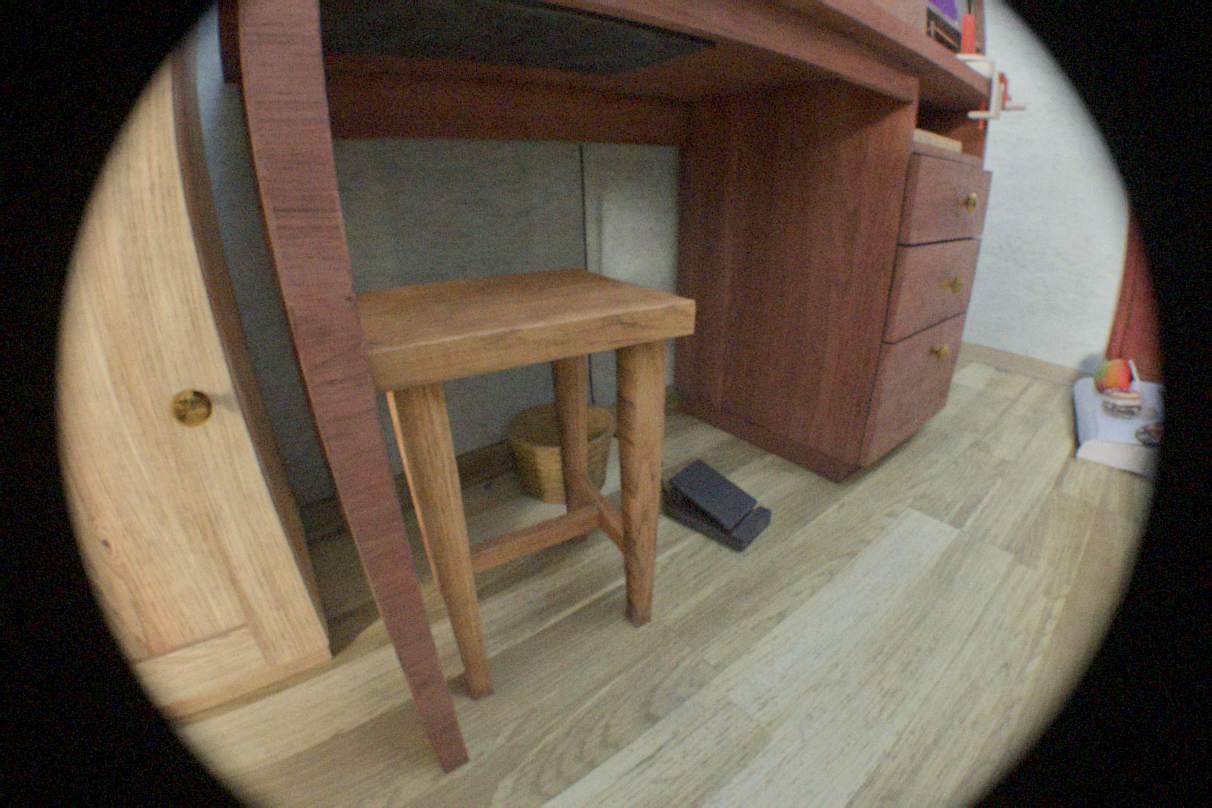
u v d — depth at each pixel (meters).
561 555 0.766
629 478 0.543
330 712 0.509
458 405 0.926
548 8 0.408
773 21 0.428
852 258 0.784
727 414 1.121
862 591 0.671
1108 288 1.200
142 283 0.336
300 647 0.507
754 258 0.943
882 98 0.672
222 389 0.397
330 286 0.271
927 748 0.449
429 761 0.464
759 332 0.978
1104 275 1.201
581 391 0.685
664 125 0.944
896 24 0.496
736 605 0.662
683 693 0.540
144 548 0.389
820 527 0.810
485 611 0.661
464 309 0.449
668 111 0.940
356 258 0.741
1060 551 0.701
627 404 0.507
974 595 0.642
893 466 0.978
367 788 0.431
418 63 0.599
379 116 0.645
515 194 0.867
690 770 0.456
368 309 0.463
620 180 0.993
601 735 0.495
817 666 0.562
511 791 0.439
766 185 0.879
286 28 0.216
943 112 0.909
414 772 0.452
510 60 0.569
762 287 0.945
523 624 0.640
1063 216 1.257
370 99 0.631
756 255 0.937
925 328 0.865
